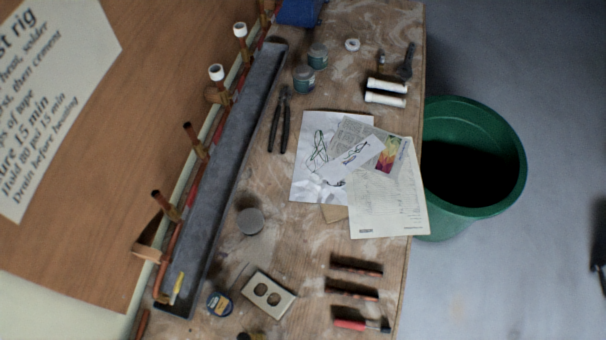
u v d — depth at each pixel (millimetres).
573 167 1938
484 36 2574
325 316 779
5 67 333
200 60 865
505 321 1509
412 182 948
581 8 2910
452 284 1630
